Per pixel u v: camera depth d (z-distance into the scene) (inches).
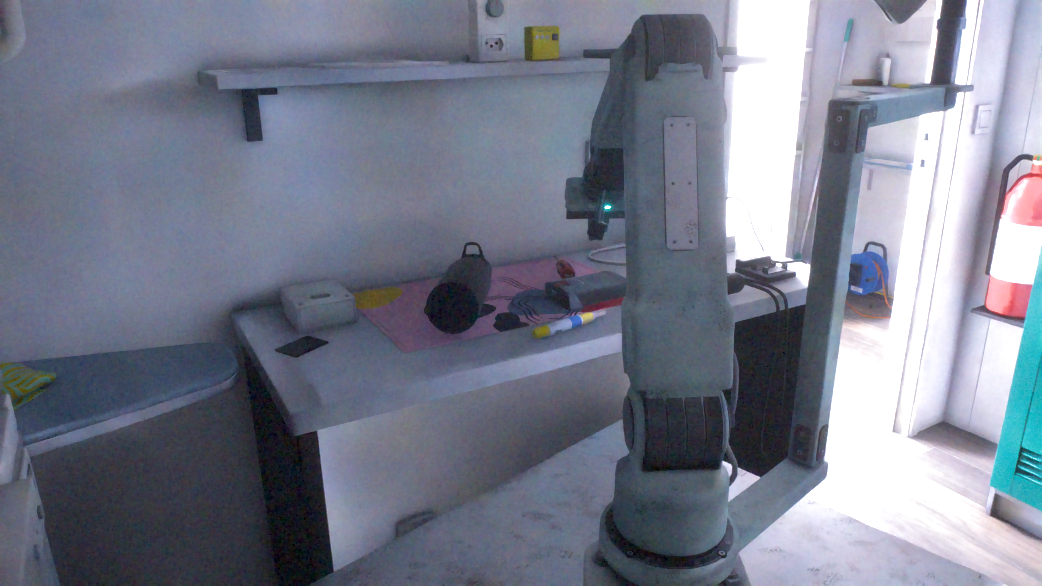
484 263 54.39
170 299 50.80
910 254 98.29
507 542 34.77
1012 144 92.77
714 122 26.16
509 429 68.33
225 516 57.01
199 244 50.77
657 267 26.21
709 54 25.75
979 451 99.32
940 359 102.26
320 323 49.31
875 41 152.06
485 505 37.55
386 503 63.92
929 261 96.10
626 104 27.18
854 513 87.11
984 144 93.61
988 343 99.70
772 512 31.30
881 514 86.81
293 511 45.78
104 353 46.23
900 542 34.19
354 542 63.40
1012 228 87.96
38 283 46.61
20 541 23.35
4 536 23.59
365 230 56.37
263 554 59.48
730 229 140.51
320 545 42.71
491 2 49.50
